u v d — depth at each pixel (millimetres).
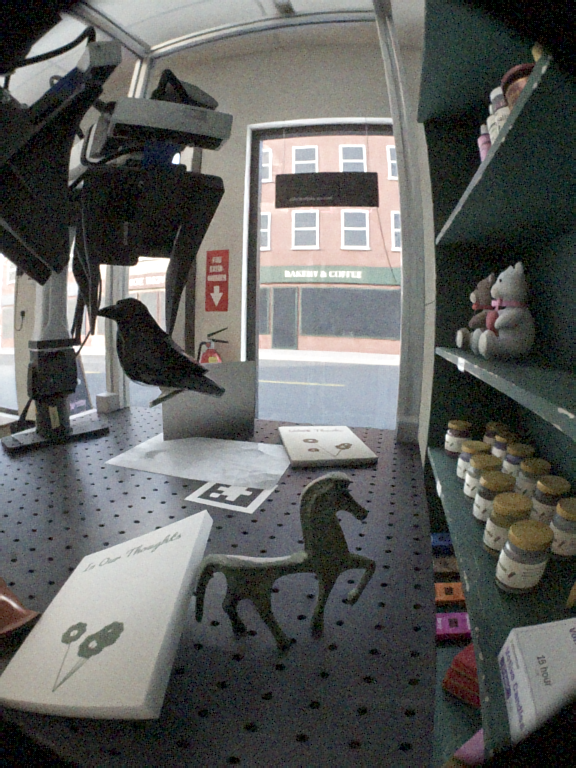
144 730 124
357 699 155
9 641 159
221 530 351
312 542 204
